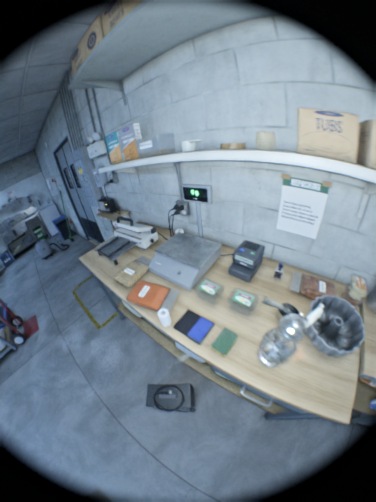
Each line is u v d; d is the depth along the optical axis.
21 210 3.637
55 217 4.175
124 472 0.509
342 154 0.285
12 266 3.244
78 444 0.648
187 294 0.780
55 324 1.706
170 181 1.063
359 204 0.424
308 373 0.375
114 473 0.492
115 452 0.641
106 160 1.385
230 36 0.318
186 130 0.770
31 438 0.565
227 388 0.869
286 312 0.569
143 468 0.548
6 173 2.920
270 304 0.587
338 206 0.499
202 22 0.271
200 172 0.883
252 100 0.488
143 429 0.812
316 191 0.539
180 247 0.927
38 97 1.089
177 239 1.001
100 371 1.231
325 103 0.315
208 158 0.547
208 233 1.111
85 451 0.609
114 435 0.759
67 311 1.878
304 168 0.527
